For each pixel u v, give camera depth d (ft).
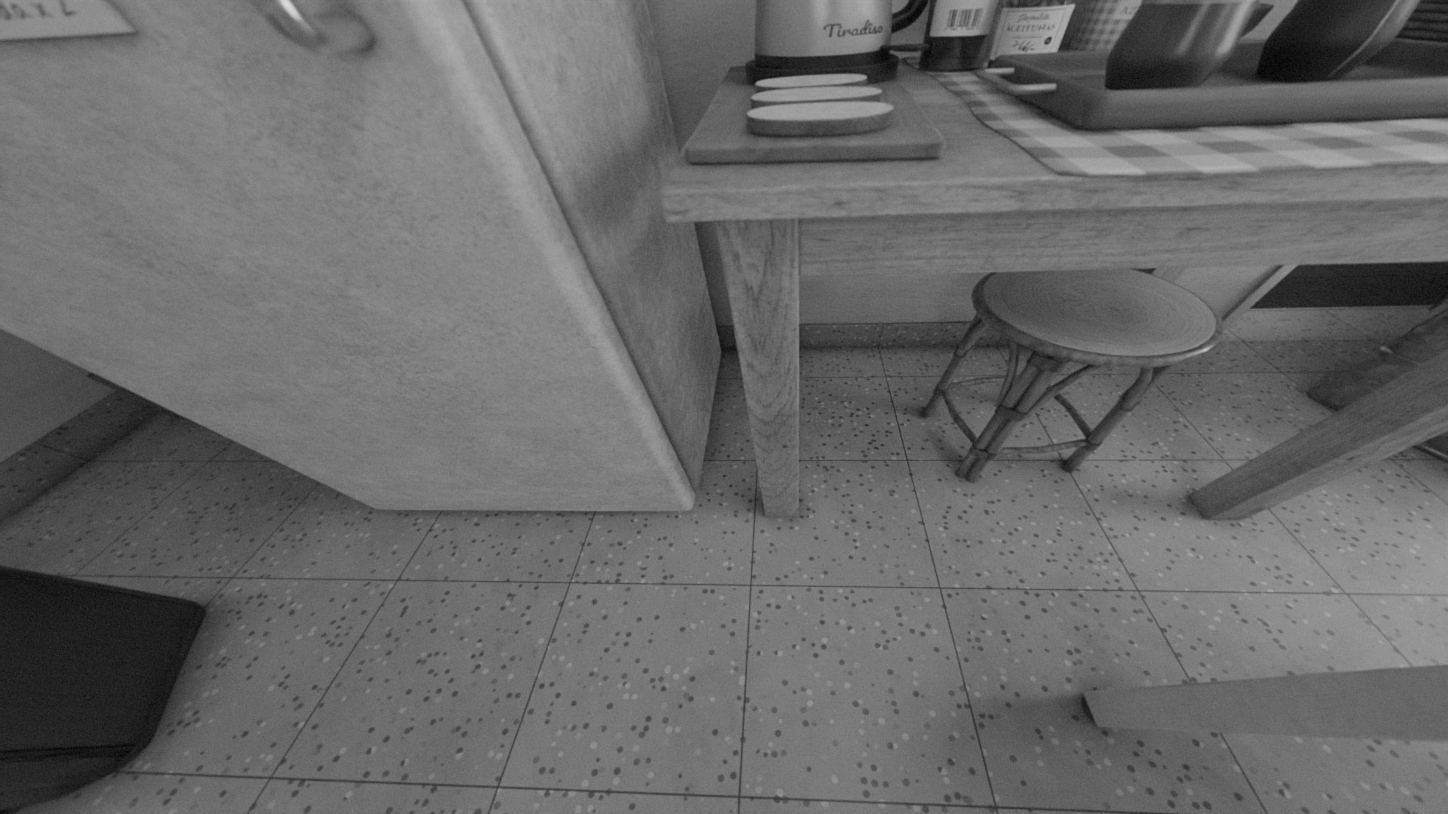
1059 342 1.969
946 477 3.047
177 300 1.361
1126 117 1.098
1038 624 2.345
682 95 2.509
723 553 2.714
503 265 1.223
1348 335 3.954
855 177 0.976
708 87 2.474
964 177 0.945
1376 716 1.019
